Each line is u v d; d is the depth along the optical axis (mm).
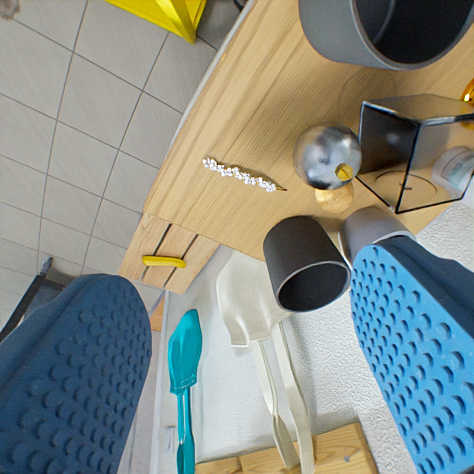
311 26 130
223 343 691
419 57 111
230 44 150
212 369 687
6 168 970
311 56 161
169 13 334
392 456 247
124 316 63
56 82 795
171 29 666
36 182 1048
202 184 224
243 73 164
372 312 59
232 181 227
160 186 218
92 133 956
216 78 164
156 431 833
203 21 753
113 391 52
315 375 395
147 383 1725
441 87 184
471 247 263
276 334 433
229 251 892
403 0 127
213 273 943
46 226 1226
